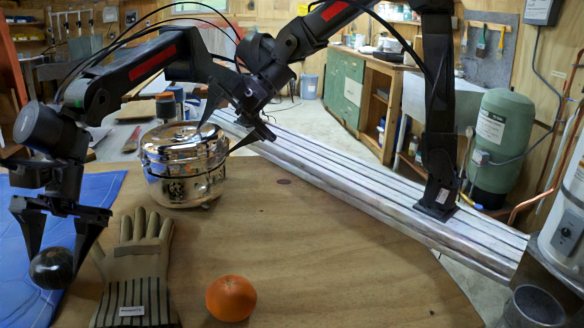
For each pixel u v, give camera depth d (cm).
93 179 66.5
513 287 146.2
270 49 56.2
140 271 39.9
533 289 116.8
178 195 56.3
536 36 163.2
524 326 103.2
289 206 62.3
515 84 193.6
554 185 120.9
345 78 361.2
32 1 363.2
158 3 414.0
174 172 54.2
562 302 132.8
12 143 245.9
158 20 425.3
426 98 47.2
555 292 139.3
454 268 165.1
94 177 67.4
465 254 47.1
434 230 50.1
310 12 50.2
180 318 36.3
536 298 116.3
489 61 216.9
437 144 48.4
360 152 314.1
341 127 381.2
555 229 121.0
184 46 56.6
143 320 33.1
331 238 53.7
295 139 83.8
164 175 54.4
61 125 35.6
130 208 57.7
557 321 103.3
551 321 107.2
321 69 510.2
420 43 288.3
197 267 45.4
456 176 50.2
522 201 193.4
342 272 46.2
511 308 111.3
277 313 38.7
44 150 34.6
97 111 40.3
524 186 191.6
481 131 178.1
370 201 59.4
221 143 58.9
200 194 57.7
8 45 224.7
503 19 193.0
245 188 67.7
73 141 37.7
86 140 40.6
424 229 51.6
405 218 54.2
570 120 138.6
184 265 45.4
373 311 39.3
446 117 46.7
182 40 55.6
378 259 49.0
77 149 38.8
